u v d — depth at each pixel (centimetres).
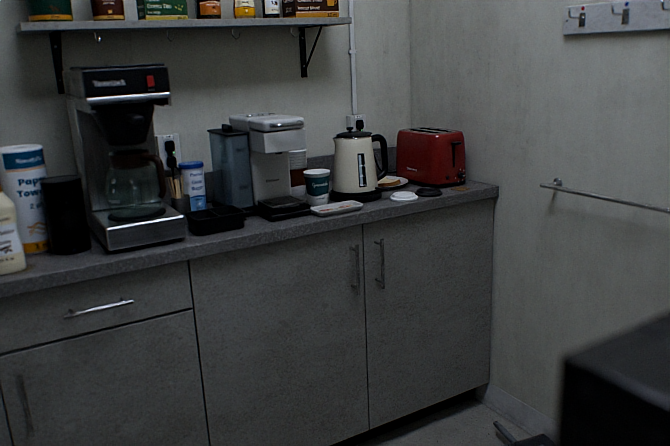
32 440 156.7
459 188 216.3
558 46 186.7
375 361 209.6
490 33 209.8
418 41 243.6
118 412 166.8
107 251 163.2
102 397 163.7
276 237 177.6
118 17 179.1
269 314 184.4
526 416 226.7
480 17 212.5
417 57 245.9
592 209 186.4
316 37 214.4
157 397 171.7
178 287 168.0
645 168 168.9
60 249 158.8
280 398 192.9
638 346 58.2
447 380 229.5
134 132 159.5
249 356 184.0
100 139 172.6
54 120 188.6
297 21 201.8
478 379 238.2
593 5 172.2
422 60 243.5
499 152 215.9
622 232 178.7
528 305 216.6
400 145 230.5
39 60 183.1
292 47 223.2
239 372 183.4
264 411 190.9
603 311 189.3
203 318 173.7
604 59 174.0
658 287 171.7
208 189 216.7
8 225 146.7
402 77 250.3
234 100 216.4
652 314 174.8
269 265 180.9
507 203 216.9
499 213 221.2
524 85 200.9
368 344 206.4
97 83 148.7
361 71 240.0
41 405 156.0
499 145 215.4
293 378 193.8
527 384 223.9
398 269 206.1
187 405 177.0
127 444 170.1
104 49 191.5
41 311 151.2
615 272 183.1
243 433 188.7
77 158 179.7
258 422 190.7
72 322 155.5
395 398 218.0
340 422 207.5
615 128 174.8
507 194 216.1
